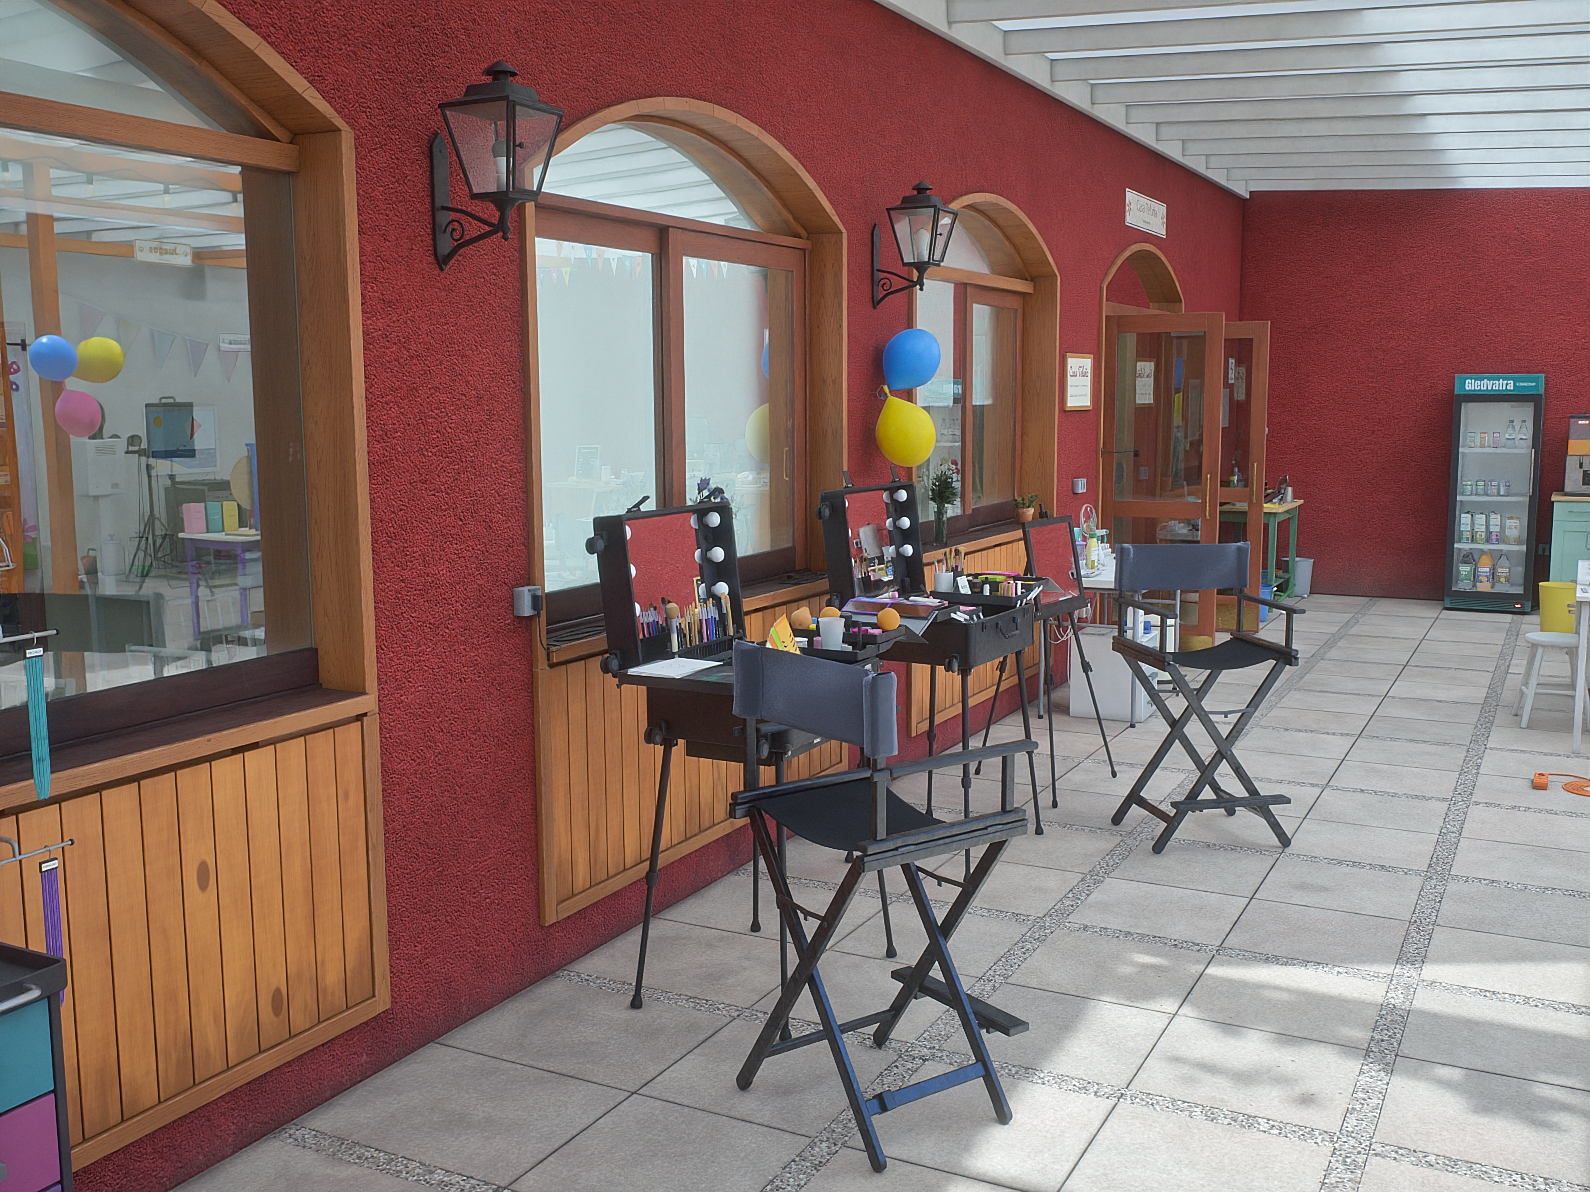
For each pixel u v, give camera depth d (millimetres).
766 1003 4231
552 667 4368
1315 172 11331
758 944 4684
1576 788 6412
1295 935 4732
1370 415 12177
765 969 4482
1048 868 5408
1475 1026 4051
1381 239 11985
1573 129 8661
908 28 6341
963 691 5259
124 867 3093
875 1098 3386
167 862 3187
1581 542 11071
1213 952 4599
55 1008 2326
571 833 4483
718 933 4781
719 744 4124
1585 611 6957
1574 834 5781
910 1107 3615
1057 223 8222
